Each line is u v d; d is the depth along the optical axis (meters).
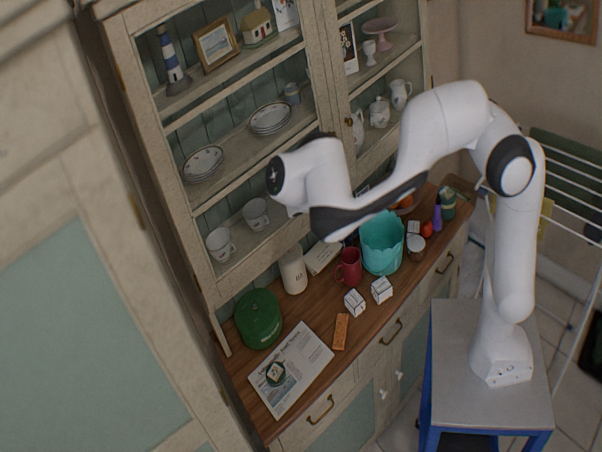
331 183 0.642
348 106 1.029
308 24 0.888
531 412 0.673
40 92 0.390
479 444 1.035
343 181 0.647
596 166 1.000
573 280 1.453
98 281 0.470
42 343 0.445
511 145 0.503
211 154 0.998
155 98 0.901
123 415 0.546
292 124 1.012
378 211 0.620
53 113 0.404
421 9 1.112
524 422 0.667
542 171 0.546
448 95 0.562
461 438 1.088
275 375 1.046
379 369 1.207
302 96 1.134
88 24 0.878
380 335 1.123
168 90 0.858
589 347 1.221
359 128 1.169
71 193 0.417
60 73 0.397
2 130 0.375
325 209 0.632
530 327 0.836
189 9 0.976
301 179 0.699
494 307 0.741
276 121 1.019
